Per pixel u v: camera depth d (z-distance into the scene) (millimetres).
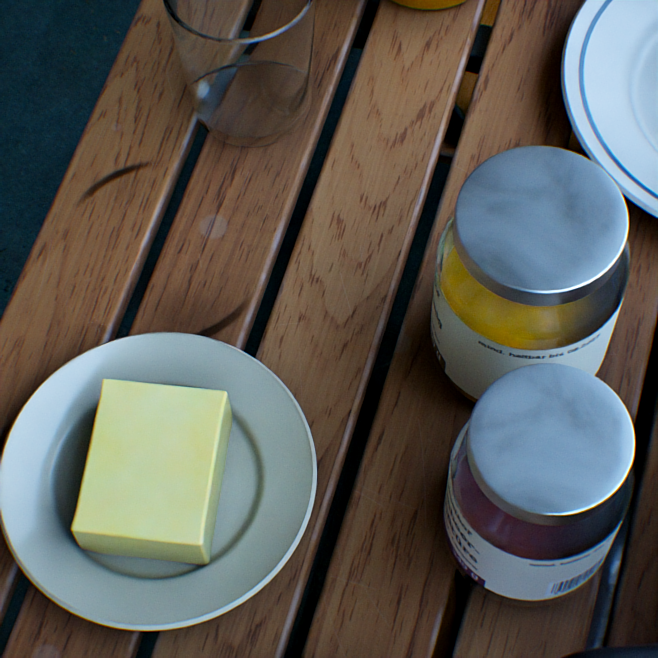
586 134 740
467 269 605
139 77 788
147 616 636
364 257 734
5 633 1390
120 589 646
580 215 603
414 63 787
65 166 1629
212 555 659
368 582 658
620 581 656
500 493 560
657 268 727
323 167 759
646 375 1202
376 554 664
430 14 802
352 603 654
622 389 698
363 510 674
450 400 697
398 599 654
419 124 769
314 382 703
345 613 652
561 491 559
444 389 700
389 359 1512
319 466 684
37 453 675
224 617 652
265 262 734
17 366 711
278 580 659
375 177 755
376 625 649
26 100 1671
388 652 643
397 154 761
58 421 683
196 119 777
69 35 1712
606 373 702
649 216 741
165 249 739
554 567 596
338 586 657
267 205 749
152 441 653
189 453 650
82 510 638
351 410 696
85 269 735
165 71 789
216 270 733
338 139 766
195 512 637
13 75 1688
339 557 664
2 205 1608
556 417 573
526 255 595
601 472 562
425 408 696
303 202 1600
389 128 769
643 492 674
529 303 597
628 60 770
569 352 628
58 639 649
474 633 646
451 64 787
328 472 682
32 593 659
